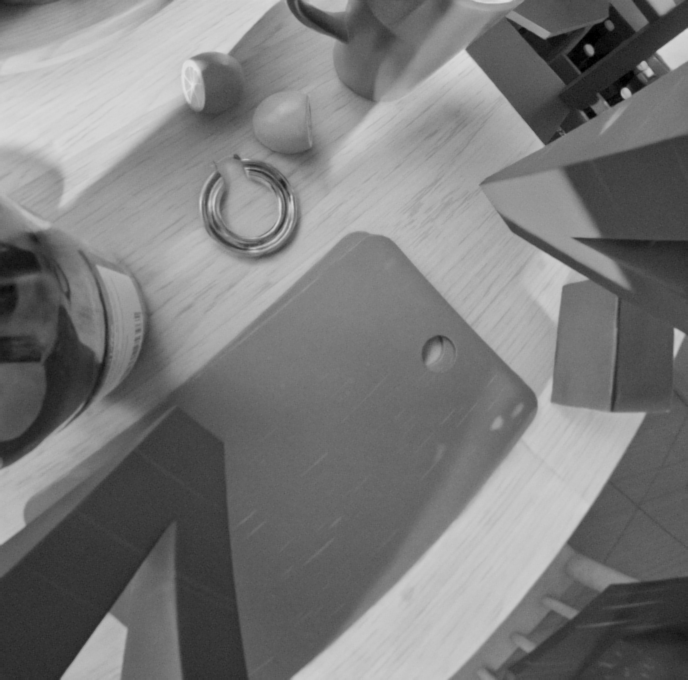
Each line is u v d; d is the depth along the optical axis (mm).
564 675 116
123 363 115
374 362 198
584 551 707
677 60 1222
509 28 781
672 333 223
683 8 570
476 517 174
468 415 199
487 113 312
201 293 188
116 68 221
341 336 198
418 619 132
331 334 197
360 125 269
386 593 137
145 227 192
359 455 170
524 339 241
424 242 249
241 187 223
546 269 270
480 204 275
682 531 792
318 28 234
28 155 179
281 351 184
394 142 273
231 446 151
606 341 212
